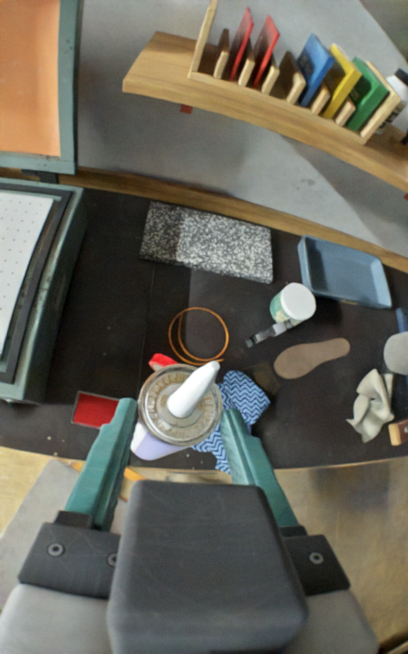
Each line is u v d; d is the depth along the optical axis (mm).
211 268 704
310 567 58
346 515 1454
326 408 676
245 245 751
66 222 504
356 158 371
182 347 629
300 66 351
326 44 369
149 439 175
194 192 724
